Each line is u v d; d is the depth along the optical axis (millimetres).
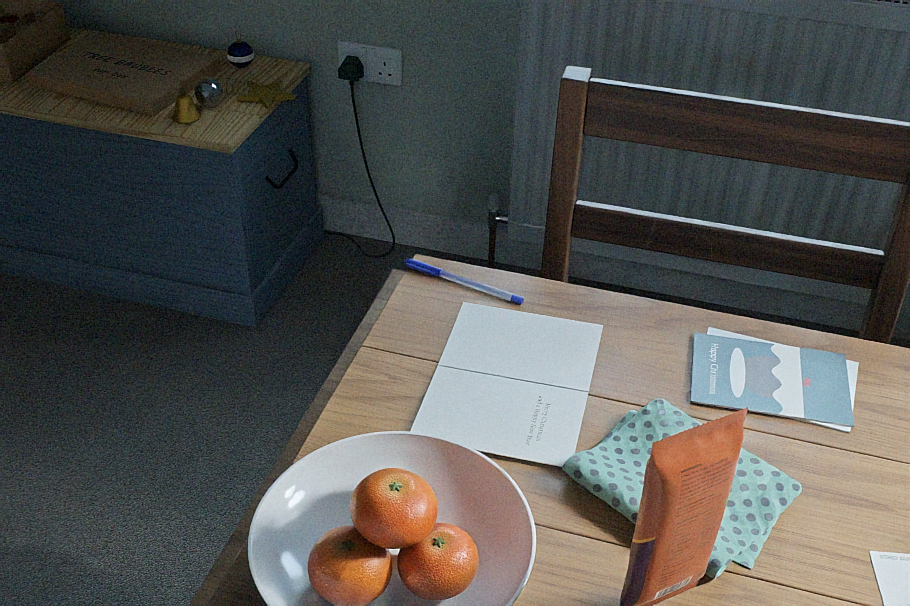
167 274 2260
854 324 2278
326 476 878
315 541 843
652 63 1980
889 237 1166
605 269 2387
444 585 780
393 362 1037
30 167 2196
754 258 1214
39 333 2235
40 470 1926
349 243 2519
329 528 856
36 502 1865
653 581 761
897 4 1793
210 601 813
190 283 2250
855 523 884
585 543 863
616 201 2177
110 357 2177
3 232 2336
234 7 2293
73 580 1734
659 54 1971
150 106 2049
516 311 1103
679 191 2122
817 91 1918
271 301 2309
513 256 2442
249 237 2160
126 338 2227
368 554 778
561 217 1246
